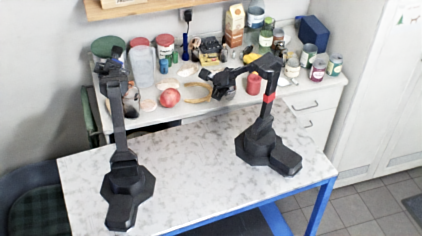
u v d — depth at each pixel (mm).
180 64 2276
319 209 1961
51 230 2530
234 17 2241
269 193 1719
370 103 2295
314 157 1847
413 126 2581
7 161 2635
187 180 1756
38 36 2130
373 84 2192
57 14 2081
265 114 1713
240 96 2117
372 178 2918
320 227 2659
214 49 2322
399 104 2381
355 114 2324
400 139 2640
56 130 2580
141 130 2536
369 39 2008
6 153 2589
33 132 2539
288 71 2180
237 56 2329
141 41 2213
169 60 2226
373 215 2723
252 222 2308
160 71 2216
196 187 1733
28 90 2329
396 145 2675
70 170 1780
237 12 2235
